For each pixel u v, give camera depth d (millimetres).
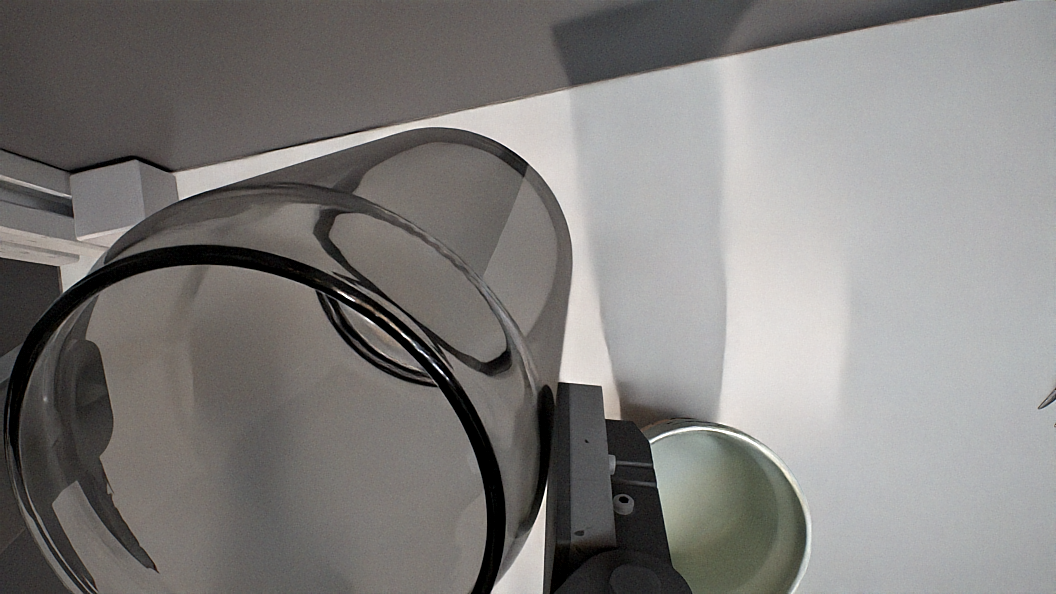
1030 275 339
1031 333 337
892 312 345
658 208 361
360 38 279
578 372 360
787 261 352
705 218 358
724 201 357
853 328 347
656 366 356
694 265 357
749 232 355
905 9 339
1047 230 339
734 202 357
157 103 303
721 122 360
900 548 338
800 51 358
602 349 360
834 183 352
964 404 339
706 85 362
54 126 306
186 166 387
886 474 341
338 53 288
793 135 356
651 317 358
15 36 233
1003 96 345
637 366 357
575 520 79
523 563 357
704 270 356
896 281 346
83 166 359
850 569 340
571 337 362
